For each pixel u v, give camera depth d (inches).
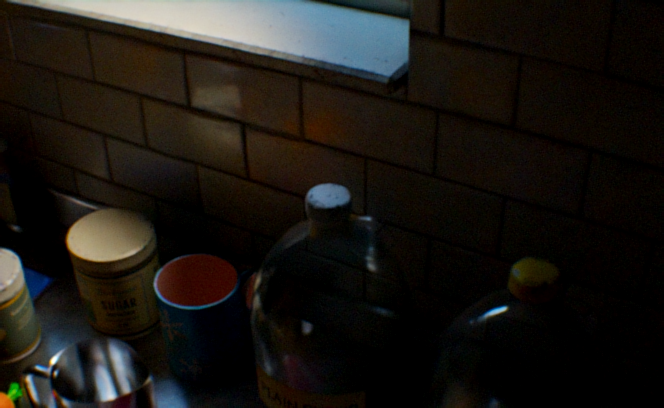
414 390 37.12
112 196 44.81
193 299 39.30
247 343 39.80
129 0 37.62
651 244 29.75
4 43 43.04
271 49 32.67
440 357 37.48
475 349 36.12
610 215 29.98
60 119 43.88
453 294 35.94
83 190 45.95
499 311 35.12
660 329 31.33
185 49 36.61
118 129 41.64
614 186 29.30
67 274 43.70
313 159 36.05
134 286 38.42
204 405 36.51
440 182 33.27
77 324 40.86
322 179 36.38
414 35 30.41
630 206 29.35
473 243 33.98
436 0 29.20
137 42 37.80
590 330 33.14
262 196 38.82
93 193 45.59
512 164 31.09
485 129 30.93
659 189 28.39
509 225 32.59
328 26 34.43
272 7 36.30
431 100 31.48
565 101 28.62
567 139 29.35
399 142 33.26
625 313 31.83
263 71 34.95
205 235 42.39
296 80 34.33
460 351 36.65
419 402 36.51
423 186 33.78
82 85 41.36
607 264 31.14
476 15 28.69
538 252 32.53
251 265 40.98
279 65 32.64
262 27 34.47
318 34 33.77
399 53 32.18
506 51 28.91
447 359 37.32
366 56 31.98
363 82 31.05
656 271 30.11
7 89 44.97
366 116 33.43
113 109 41.05
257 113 36.33
